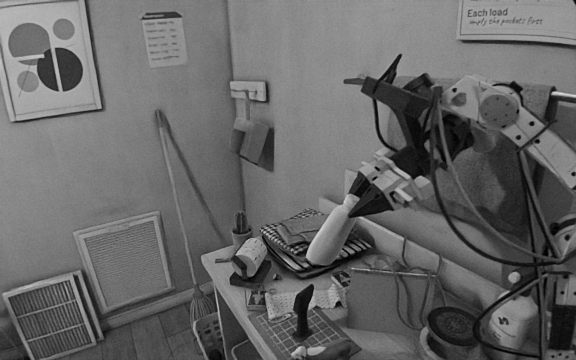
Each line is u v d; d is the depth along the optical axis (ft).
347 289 2.879
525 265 1.143
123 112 5.313
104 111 5.156
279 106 4.834
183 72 5.609
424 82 1.488
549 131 1.127
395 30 2.752
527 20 1.744
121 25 4.877
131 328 6.350
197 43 5.572
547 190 1.949
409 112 1.207
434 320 2.024
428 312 2.253
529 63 1.868
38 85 4.515
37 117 4.618
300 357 1.985
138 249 6.199
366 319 2.399
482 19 2.006
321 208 4.242
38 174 4.912
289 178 5.060
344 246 3.354
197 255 6.905
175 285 6.854
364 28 3.059
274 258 3.384
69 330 5.668
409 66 2.725
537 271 1.284
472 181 2.106
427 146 1.469
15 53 4.218
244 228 3.456
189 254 5.985
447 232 2.764
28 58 4.331
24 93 4.447
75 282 5.627
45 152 4.875
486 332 2.070
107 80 5.034
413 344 2.244
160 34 5.215
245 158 5.486
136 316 6.546
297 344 2.332
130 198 5.813
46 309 5.382
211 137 6.248
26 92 4.457
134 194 5.829
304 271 3.073
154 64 5.320
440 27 2.370
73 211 5.366
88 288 5.894
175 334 6.175
